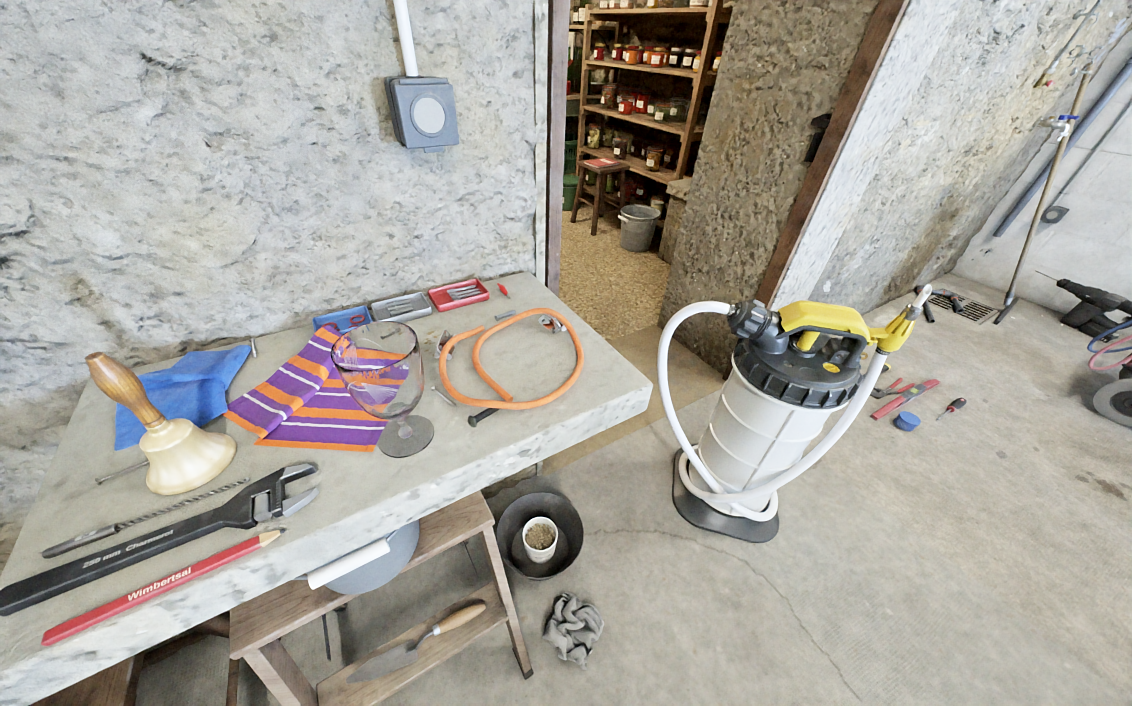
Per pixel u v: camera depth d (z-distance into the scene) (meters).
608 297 2.289
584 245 2.836
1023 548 1.216
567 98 3.086
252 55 0.460
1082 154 2.087
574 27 3.146
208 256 0.540
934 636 1.027
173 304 0.555
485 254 0.770
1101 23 1.681
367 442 0.473
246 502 0.397
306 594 0.613
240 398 0.522
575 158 3.556
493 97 0.612
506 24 0.567
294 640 0.976
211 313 0.581
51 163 0.428
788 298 1.508
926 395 1.734
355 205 0.600
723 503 1.199
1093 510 1.324
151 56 0.423
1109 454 1.511
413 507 0.443
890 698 0.927
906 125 1.317
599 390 0.557
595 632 0.990
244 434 0.478
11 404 0.524
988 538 1.237
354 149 0.558
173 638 0.922
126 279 0.513
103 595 0.342
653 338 1.992
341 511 0.407
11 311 0.476
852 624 1.042
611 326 2.064
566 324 0.641
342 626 1.002
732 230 1.517
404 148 0.585
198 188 0.500
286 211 0.563
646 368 1.812
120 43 0.409
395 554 0.597
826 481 1.378
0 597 0.327
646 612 1.048
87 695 0.544
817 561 1.165
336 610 0.995
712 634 1.014
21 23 0.375
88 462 0.442
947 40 1.163
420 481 0.437
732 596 1.085
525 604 1.054
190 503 0.409
